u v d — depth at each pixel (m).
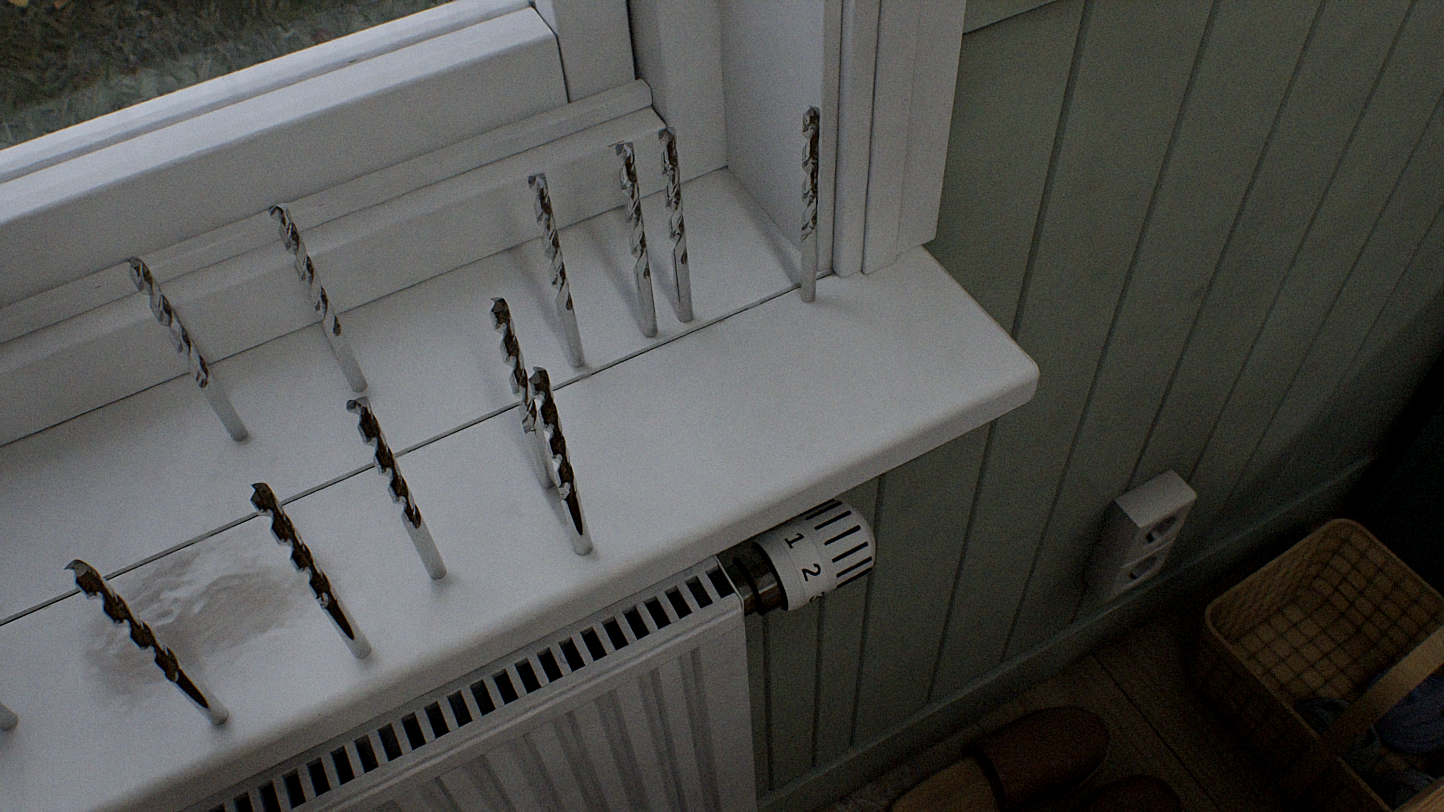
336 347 0.515
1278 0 0.607
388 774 0.542
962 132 0.555
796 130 0.531
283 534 0.377
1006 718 1.269
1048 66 0.552
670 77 0.571
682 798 0.756
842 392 0.527
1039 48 0.539
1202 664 1.226
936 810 1.173
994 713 1.273
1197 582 1.322
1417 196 0.883
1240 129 0.680
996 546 0.954
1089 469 0.937
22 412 0.520
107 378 0.531
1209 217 0.738
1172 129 0.644
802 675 0.943
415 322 0.570
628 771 0.686
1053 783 1.158
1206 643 1.197
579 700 0.578
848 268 0.570
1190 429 0.988
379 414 0.532
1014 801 1.146
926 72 0.499
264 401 0.541
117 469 0.518
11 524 0.501
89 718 0.438
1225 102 0.651
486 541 0.484
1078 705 1.274
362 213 0.557
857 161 0.518
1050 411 0.823
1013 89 0.551
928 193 0.560
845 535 0.644
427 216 0.558
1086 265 0.703
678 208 0.503
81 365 0.519
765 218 0.607
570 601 0.469
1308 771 1.124
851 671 0.992
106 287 0.518
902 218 0.563
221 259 0.538
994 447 0.819
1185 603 1.349
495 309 0.411
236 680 0.446
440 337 0.562
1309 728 1.099
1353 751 1.141
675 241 0.523
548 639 0.585
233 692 0.443
